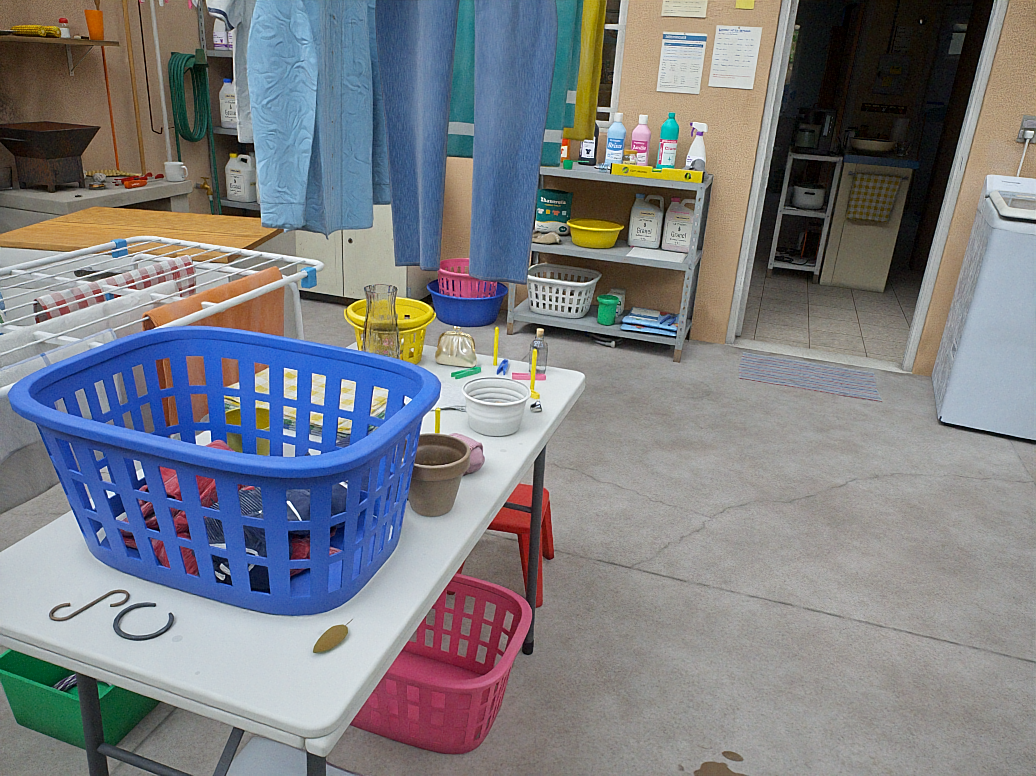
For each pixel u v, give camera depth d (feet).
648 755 5.661
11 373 3.840
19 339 4.285
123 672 2.881
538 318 13.865
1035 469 10.333
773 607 7.326
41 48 11.565
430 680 5.139
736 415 11.402
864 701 6.277
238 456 2.739
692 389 12.234
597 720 5.937
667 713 6.042
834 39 26.345
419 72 6.840
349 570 3.171
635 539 8.251
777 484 9.544
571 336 14.267
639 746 5.732
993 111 11.834
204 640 3.014
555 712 5.987
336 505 3.650
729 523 8.652
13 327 4.424
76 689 5.900
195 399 5.069
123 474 3.017
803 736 5.906
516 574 7.569
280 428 3.965
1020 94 11.654
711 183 13.409
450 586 6.224
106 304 4.838
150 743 5.500
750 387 12.456
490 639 6.186
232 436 4.144
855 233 18.321
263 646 3.003
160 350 3.888
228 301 5.038
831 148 18.606
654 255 13.124
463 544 3.728
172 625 3.080
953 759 5.781
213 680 2.827
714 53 12.767
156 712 5.758
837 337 15.149
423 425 4.876
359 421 3.810
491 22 6.453
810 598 7.485
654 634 6.880
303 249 14.772
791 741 5.855
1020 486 9.861
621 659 6.566
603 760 5.597
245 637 3.042
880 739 5.921
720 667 6.545
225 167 15.407
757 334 15.026
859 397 12.305
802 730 5.960
